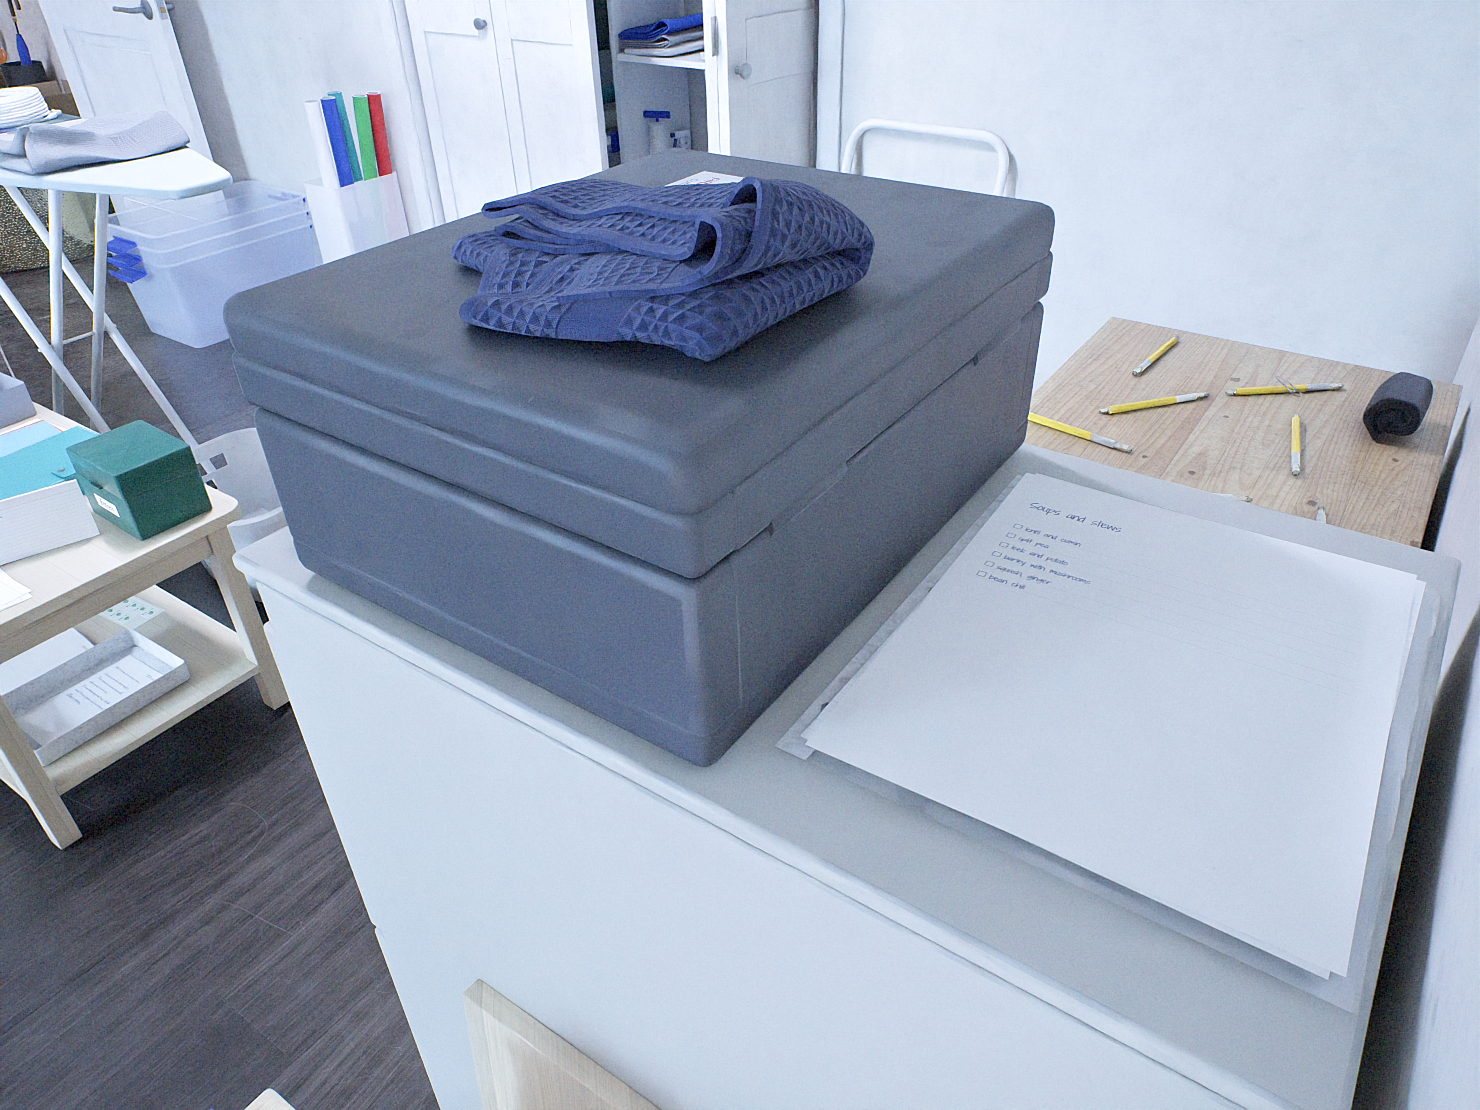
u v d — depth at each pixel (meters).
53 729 1.776
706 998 0.522
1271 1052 0.341
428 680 0.528
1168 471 1.094
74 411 3.096
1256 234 2.012
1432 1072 0.316
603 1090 0.639
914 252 0.521
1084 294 2.264
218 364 3.368
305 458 0.510
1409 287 1.908
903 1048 0.437
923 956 0.397
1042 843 0.404
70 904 1.622
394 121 3.266
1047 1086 0.392
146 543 1.658
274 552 0.600
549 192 0.511
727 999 0.509
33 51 5.737
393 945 0.783
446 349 0.429
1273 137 1.917
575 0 2.697
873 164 2.402
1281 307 2.049
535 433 0.395
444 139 3.234
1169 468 1.099
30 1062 1.409
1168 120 2.004
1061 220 2.215
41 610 1.530
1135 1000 0.357
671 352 0.422
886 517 0.518
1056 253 2.256
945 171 2.310
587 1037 0.643
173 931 1.578
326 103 3.101
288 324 0.465
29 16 5.584
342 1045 1.420
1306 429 1.166
